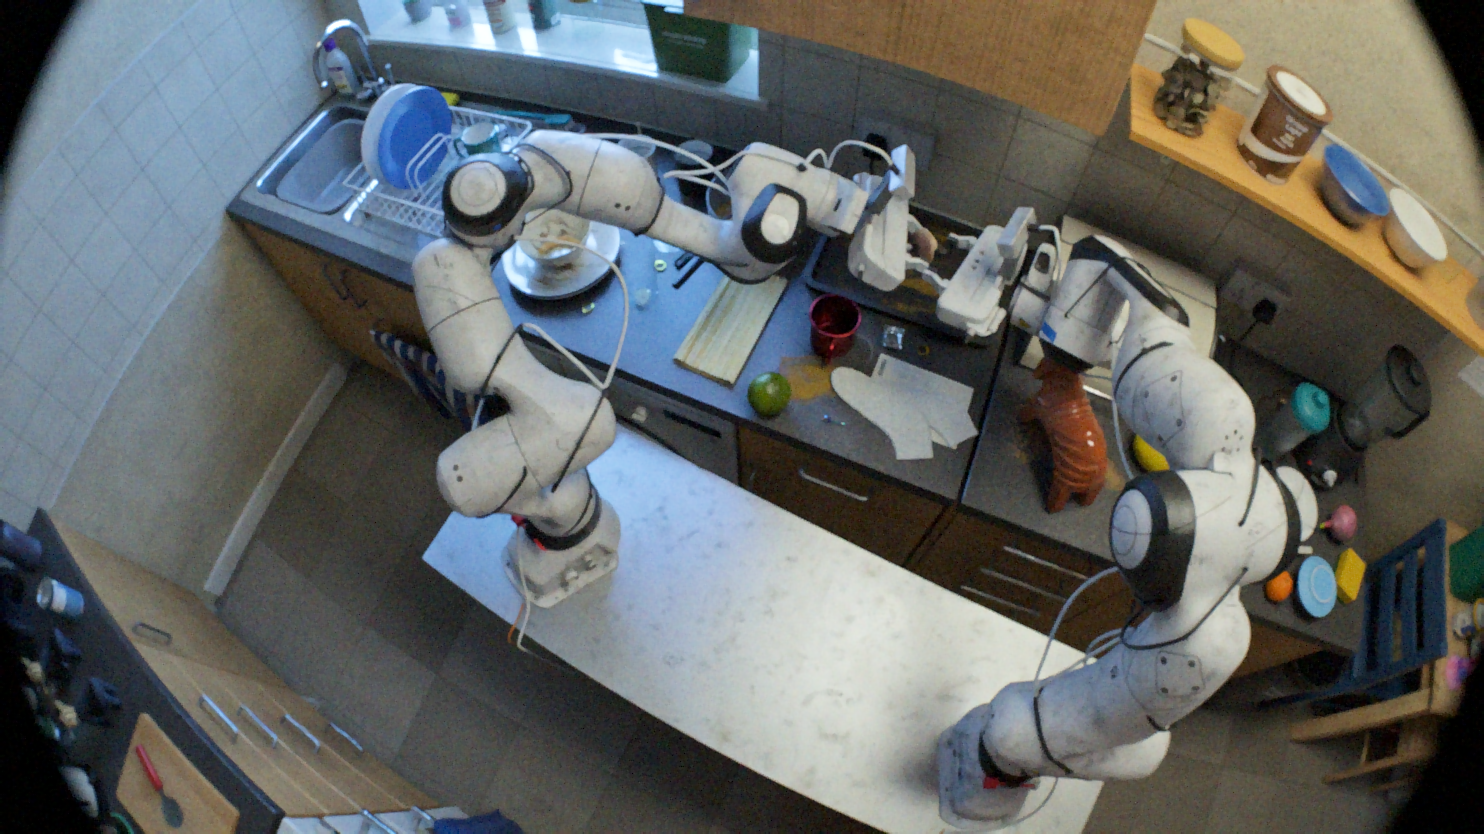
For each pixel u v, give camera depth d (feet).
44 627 2.960
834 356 3.964
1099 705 1.915
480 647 6.022
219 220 4.921
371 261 4.452
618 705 5.796
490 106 5.228
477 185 2.492
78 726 2.653
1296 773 4.932
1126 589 3.889
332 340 7.019
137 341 4.374
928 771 3.182
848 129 4.288
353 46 5.367
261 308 5.846
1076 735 1.999
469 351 2.665
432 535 6.558
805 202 3.071
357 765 4.462
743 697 3.408
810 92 4.153
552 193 2.818
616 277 4.302
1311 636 3.039
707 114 4.680
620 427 4.166
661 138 4.940
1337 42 2.088
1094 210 3.891
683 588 3.697
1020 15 2.144
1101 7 1.945
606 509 3.717
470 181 2.487
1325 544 3.307
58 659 2.691
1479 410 2.932
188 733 2.802
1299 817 4.660
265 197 4.897
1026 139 3.720
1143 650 1.745
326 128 5.545
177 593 5.088
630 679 3.453
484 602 3.642
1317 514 3.412
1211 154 2.586
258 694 4.375
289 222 4.721
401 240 4.552
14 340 2.988
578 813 5.290
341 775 3.995
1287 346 3.817
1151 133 2.623
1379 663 3.789
